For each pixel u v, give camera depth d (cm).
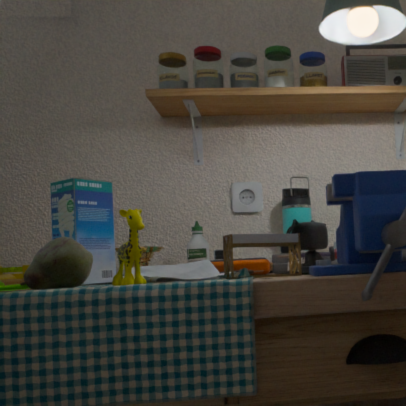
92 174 133.1
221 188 136.9
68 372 63.9
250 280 67.8
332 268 69.6
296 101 128.7
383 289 69.8
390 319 75.4
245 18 139.5
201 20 138.1
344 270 69.8
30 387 63.3
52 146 132.3
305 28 141.4
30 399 63.3
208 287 66.8
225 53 138.5
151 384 65.1
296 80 140.5
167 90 119.6
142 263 99.1
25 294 64.4
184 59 127.0
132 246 69.0
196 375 65.7
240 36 139.1
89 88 133.9
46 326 63.9
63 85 133.2
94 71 134.3
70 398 63.8
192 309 66.1
